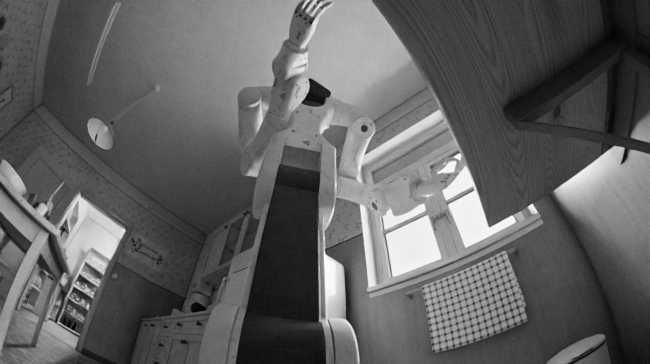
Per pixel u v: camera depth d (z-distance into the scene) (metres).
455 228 1.324
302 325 0.284
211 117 2.466
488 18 0.215
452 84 0.285
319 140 0.732
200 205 3.499
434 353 0.860
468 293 0.873
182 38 1.843
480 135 0.336
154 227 3.260
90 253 3.773
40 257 0.856
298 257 0.394
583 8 0.152
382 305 1.220
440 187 0.507
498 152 0.356
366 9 1.716
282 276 0.353
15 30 0.713
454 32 0.236
